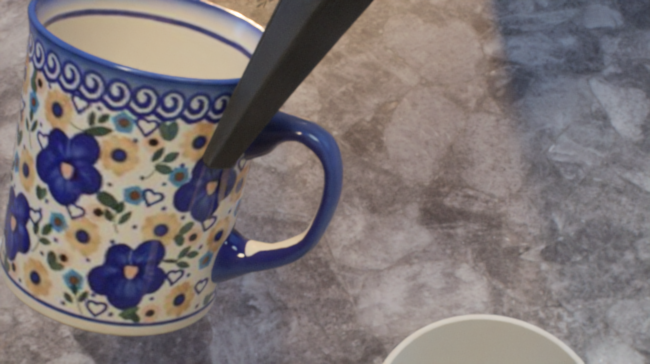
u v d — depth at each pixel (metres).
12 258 0.407
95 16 0.425
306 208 0.603
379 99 0.647
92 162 0.376
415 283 0.574
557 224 0.594
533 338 0.433
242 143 0.379
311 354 0.552
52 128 0.378
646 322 0.559
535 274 0.576
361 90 0.651
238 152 0.382
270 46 0.360
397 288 0.573
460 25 0.680
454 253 0.585
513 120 0.636
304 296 0.571
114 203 0.380
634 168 0.615
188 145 0.376
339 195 0.402
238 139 0.376
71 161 0.378
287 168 0.619
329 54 0.668
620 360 0.547
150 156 0.374
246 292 0.573
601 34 0.674
